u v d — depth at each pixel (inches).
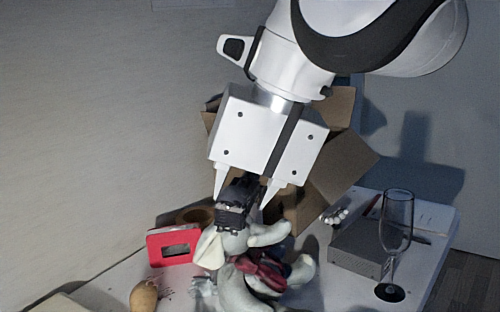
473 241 82.91
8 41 26.75
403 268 34.22
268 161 17.56
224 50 17.54
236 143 17.15
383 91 82.80
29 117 28.84
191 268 35.61
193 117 42.59
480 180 78.30
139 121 36.92
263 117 16.72
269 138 17.16
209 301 31.53
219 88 45.22
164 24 37.37
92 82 32.44
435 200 84.45
